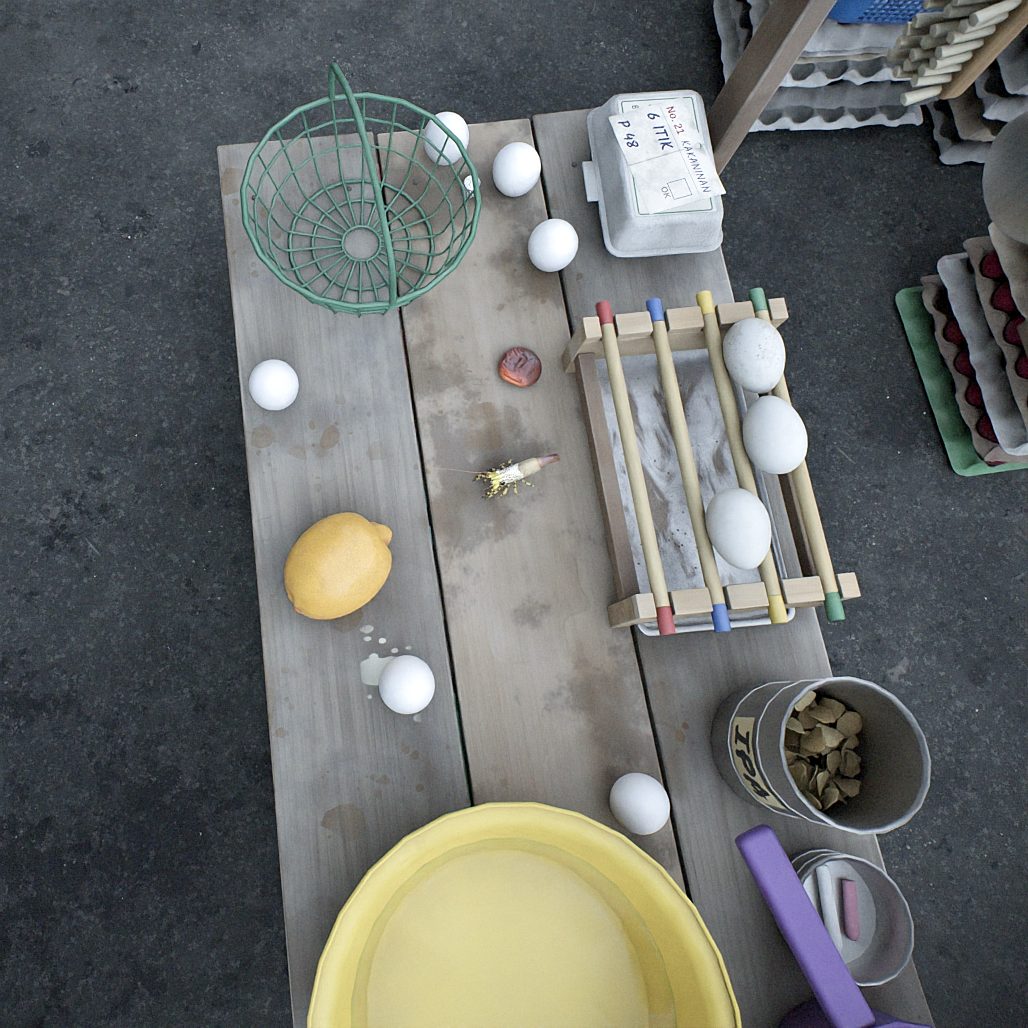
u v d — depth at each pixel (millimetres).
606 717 772
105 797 1256
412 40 1609
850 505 1397
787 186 1547
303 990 712
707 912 734
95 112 1552
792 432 719
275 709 767
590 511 821
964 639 1346
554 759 762
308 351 857
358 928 648
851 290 1497
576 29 1624
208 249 1488
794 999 720
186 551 1351
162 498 1372
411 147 920
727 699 773
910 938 693
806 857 727
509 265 887
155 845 1241
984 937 1241
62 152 1530
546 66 1602
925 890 1253
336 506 816
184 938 1212
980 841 1272
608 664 784
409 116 1567
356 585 736
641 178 830
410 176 911
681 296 882
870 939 730
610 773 760
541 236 838
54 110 1551
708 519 719
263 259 787
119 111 1554
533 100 1582
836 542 1381
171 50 1590
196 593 1334
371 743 762
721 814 754
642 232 827
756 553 699
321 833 742
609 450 783
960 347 1382
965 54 481
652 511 820
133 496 1372
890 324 1482
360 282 873
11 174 1516
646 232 827
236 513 1368
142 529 1358
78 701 1290
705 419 845
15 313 1448
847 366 1460
